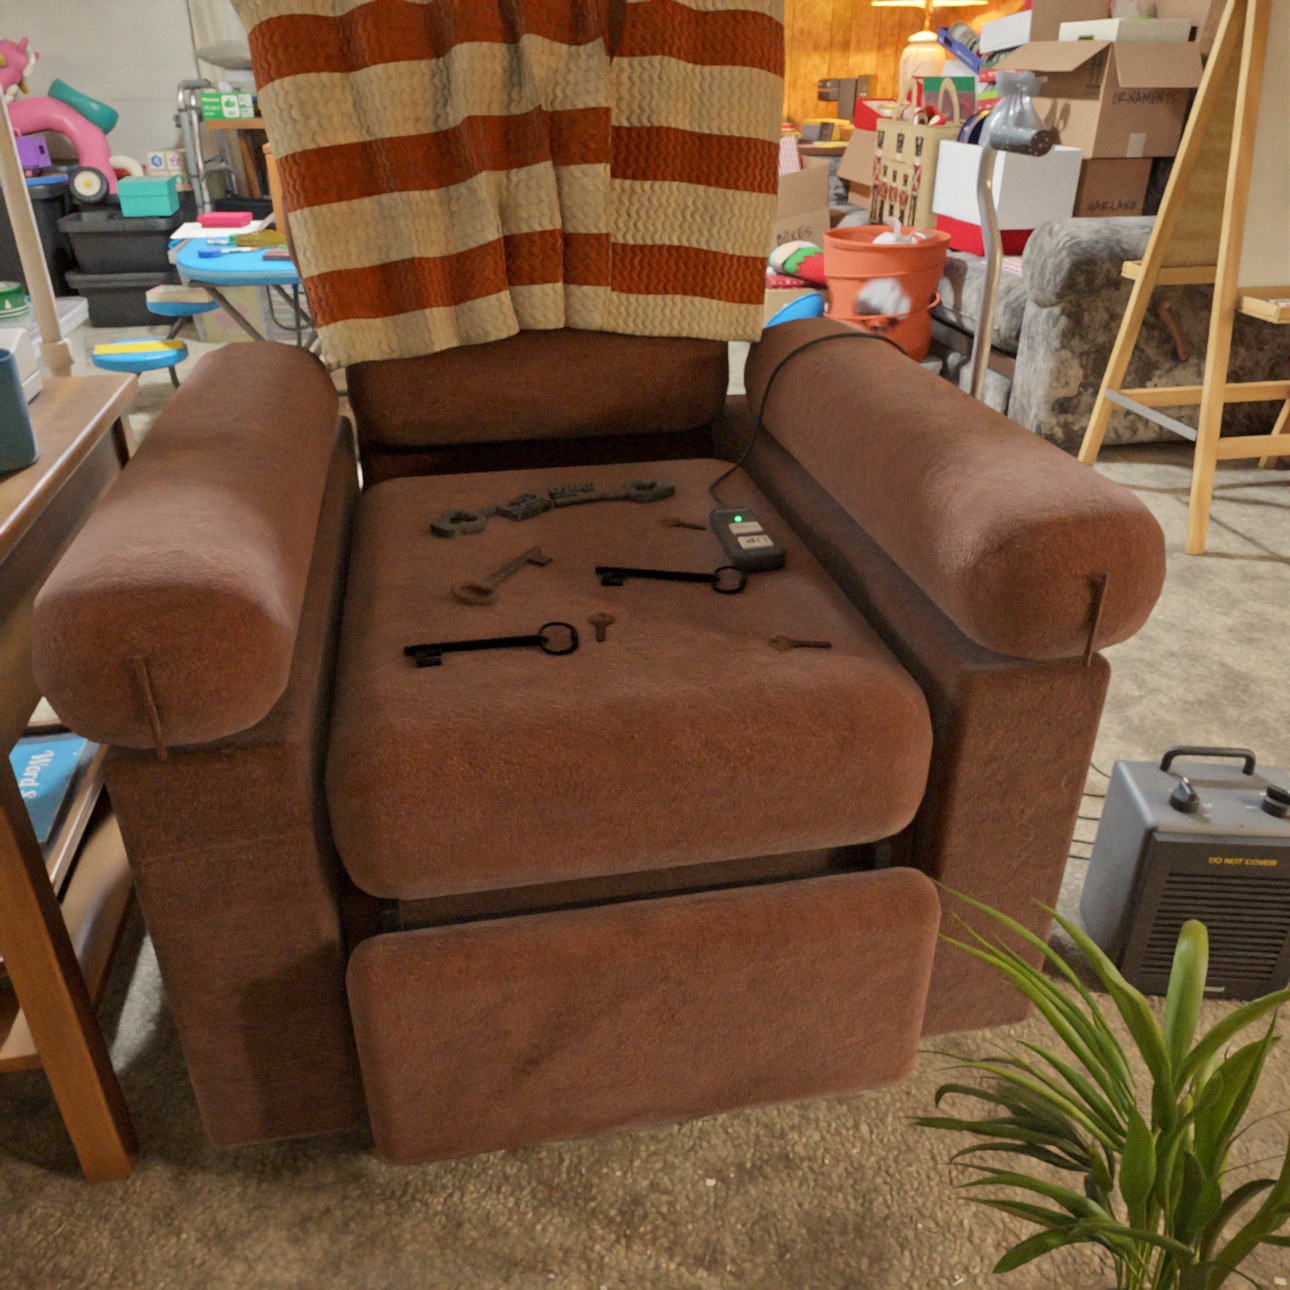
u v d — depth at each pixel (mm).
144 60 4760
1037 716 910
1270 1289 941
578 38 1232
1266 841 1123
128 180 4097
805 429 1193
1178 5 3040
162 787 788
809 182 3808
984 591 843
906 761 886
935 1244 977
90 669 709
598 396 1368
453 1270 956
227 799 802
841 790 882
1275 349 2818
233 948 868
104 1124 997
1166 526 2459
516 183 1258
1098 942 1270
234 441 956
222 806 804
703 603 1007
